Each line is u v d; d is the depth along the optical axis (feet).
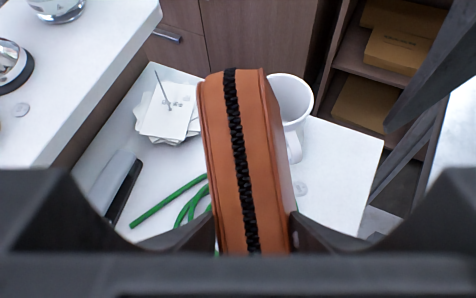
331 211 1.716
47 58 1.546
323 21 4.211
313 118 1.970
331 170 1.818
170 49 5.051
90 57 1.540
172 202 1.765
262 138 0.430
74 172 1.861
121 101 2.068
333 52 3.748
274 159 0.428
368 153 1.857
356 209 1.717
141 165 1.843
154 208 1.723
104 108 1.965
